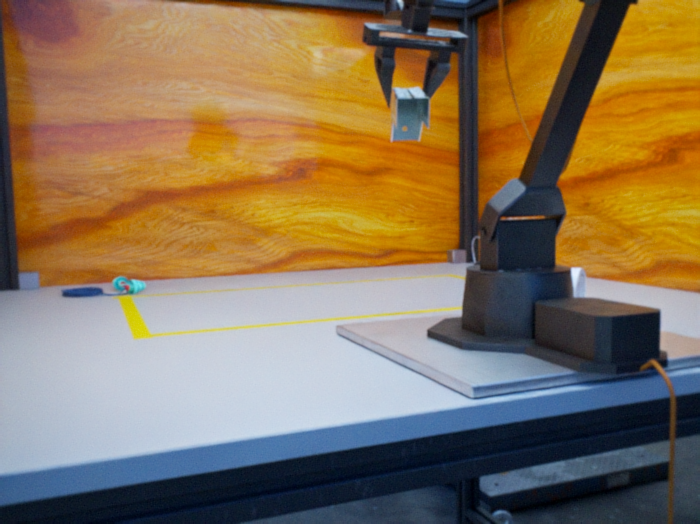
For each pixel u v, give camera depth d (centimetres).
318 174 177.0
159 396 65.2
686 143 125.7
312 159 176.1
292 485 57.3
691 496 251.9
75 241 156.9
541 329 73.1
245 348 85.8
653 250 134.2
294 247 176.2
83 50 154.3
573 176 154.3
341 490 57.8
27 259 153.6
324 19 174.2
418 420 58.8
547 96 161.1
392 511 244.8
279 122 172.1
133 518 52.0
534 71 165.0
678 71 126.4
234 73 167.0
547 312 72.0
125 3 156.7
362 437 57.0
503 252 80.1
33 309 121.7
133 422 57.6
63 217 155.6
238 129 168.5
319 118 175.9
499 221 79.5
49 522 50.5
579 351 67.8
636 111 136.3
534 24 164.1
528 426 64.4
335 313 110.8
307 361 78.2
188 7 161.8
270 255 174.1
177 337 93.7
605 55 71.2
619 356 65.7
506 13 174.1
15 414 60.5
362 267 183.7
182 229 165.5
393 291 135.6
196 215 166.5
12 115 150.1
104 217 158.8
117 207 159.7
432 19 185.3
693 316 101.5
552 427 65.4
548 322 72.0
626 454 271.0
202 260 167.9
